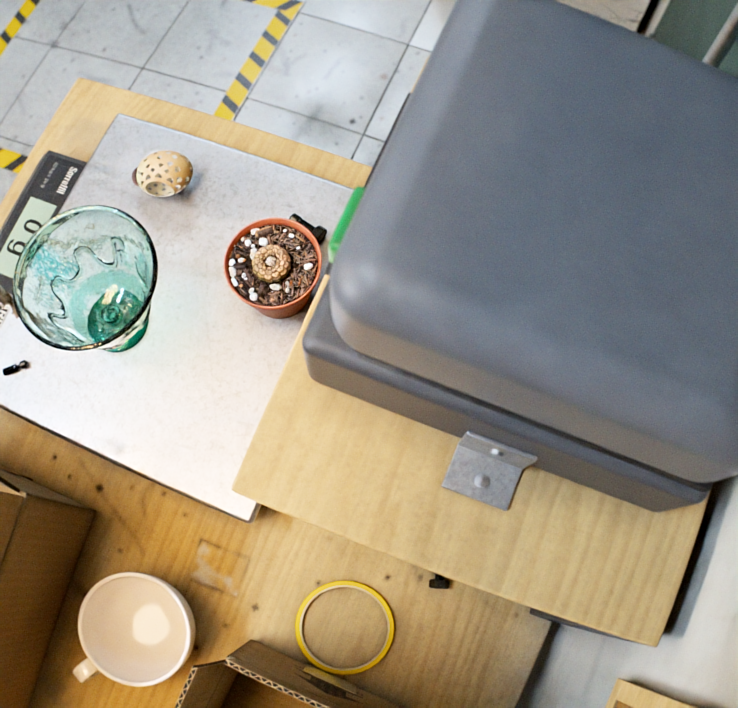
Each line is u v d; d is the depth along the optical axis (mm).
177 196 724
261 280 637
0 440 714
